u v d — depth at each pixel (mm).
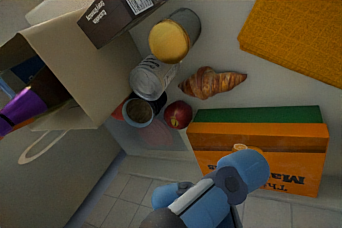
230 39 357
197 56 406
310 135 323
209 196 63
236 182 69
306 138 327
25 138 565
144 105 530
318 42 295
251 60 367
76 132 703
